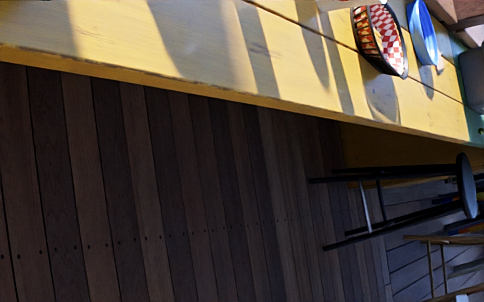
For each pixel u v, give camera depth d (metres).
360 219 4.090
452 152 3.736
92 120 2.106
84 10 0.606
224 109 2.863
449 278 5.947
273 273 2.980
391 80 1.491
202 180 2.611
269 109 3.246
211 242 2.585
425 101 1.759
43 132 1.904
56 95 1.979
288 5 1.039
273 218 3.076
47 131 1.919
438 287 5.529
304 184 3.446
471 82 2.364
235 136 2.903
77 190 1.988
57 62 0.582
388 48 1.470
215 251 2.598
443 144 3.760
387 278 4.361
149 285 2.204
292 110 1.044
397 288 4.517
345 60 1.231
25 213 1.786
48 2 0.564
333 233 3.672
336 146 3.948
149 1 0.703
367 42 1.287
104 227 2.065
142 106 2.355
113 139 2.182
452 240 4.723
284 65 0.982
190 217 2.492
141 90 2.366
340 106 1.160
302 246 3.294
